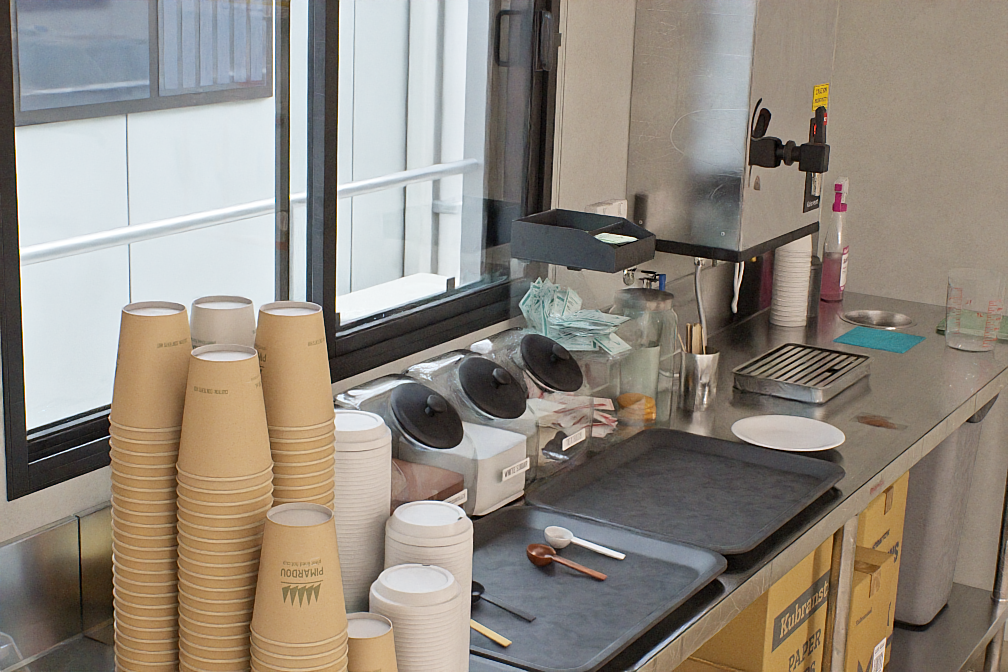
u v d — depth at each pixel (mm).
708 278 3392
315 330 1558
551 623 2013
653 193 2993
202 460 1483
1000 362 3326
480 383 2360
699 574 2180
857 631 2943
